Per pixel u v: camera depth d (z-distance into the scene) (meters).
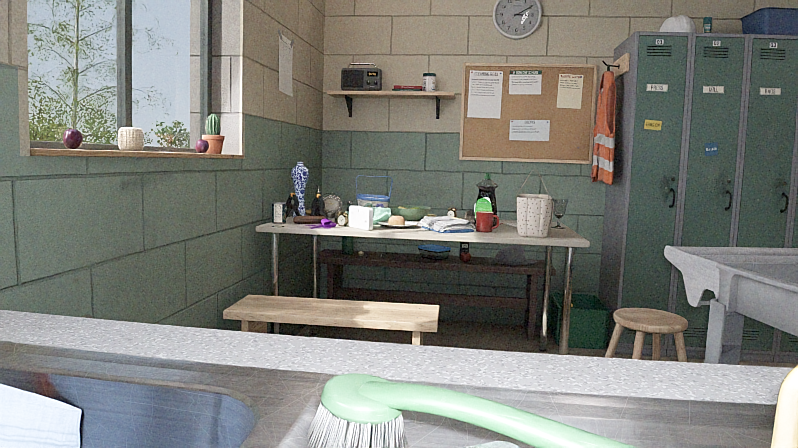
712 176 2.921
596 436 0.247
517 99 3.468
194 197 2.019
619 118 3.188
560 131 3.452
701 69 2.871
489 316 3.656
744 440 0.297
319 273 3.758
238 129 2.408
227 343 0.433
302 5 3.136
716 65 2.858
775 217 2.896
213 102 2.411
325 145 3.687
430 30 3.514
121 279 1.604
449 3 3.480
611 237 3.269
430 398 0.260
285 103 2.941
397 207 3.083
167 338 0.439
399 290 3.722
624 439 0.303
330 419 0.266
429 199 3.629
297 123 3.156
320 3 3.487
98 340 0.426
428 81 3.443
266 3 2.606
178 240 1.919
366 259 3.386
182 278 1.956
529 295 3.338
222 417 0.341
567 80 3.412
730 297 1.225
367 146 3.648
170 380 0.351
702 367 0.405
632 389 0.363
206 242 2.127
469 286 3.653
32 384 0.361
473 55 3.494
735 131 2.880
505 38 3.455
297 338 0.451
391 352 0.425
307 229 2.496
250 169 2.520
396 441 0.271
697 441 0.299
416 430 0.309
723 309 1.239
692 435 0.302
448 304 3.490
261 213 2.677
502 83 3.470
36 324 0.458
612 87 3.160
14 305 1.209
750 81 2.844
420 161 3.611
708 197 2.935
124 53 1.791
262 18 2.568
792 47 2.794
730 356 1.318
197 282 2.068
